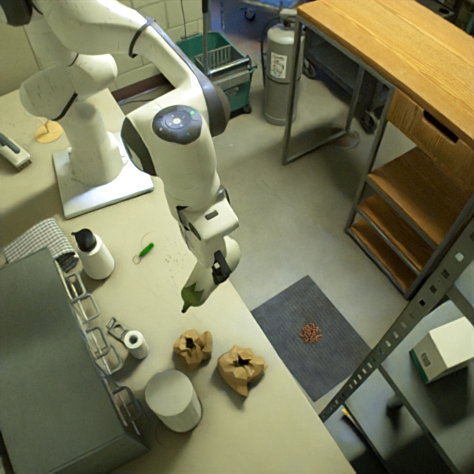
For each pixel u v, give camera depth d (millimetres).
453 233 1585
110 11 648
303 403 978
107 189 1295
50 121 1492
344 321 2027
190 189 641
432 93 1419
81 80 1017
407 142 2641
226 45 2658
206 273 846
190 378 1014
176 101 666
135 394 994
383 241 2186
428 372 908
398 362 963
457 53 1552
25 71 1644
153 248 1204
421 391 925
